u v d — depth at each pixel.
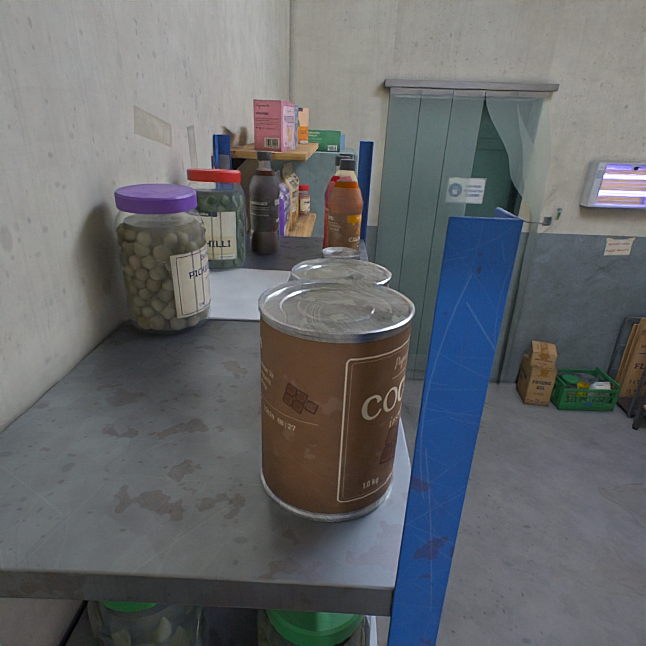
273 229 1.103
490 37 2.776
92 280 0.641
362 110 2.951
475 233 0.221
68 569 0.332
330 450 0.350
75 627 0.634
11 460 0.432
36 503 0.386
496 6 2.716
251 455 0.449
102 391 0.543
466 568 2.125
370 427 0.350
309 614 0.452
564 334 3.517
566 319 3.468
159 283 0.652
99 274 0.659
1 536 0.356
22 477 0.413
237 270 0.988
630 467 2.824
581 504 2.524
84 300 0.623
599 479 2.713
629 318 3.384
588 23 2.736
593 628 1.908
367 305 0.367
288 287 0.403
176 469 0.427
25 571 0.332
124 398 0.531
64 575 0.332
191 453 0.448
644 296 3.377
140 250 0.626
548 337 3.532
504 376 3.680
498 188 3.209
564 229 3.205
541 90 2.801
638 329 3.313
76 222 0.596
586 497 2.574
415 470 0.280
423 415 0.264
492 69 2.840
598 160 3.024
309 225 1.874
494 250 0.224
